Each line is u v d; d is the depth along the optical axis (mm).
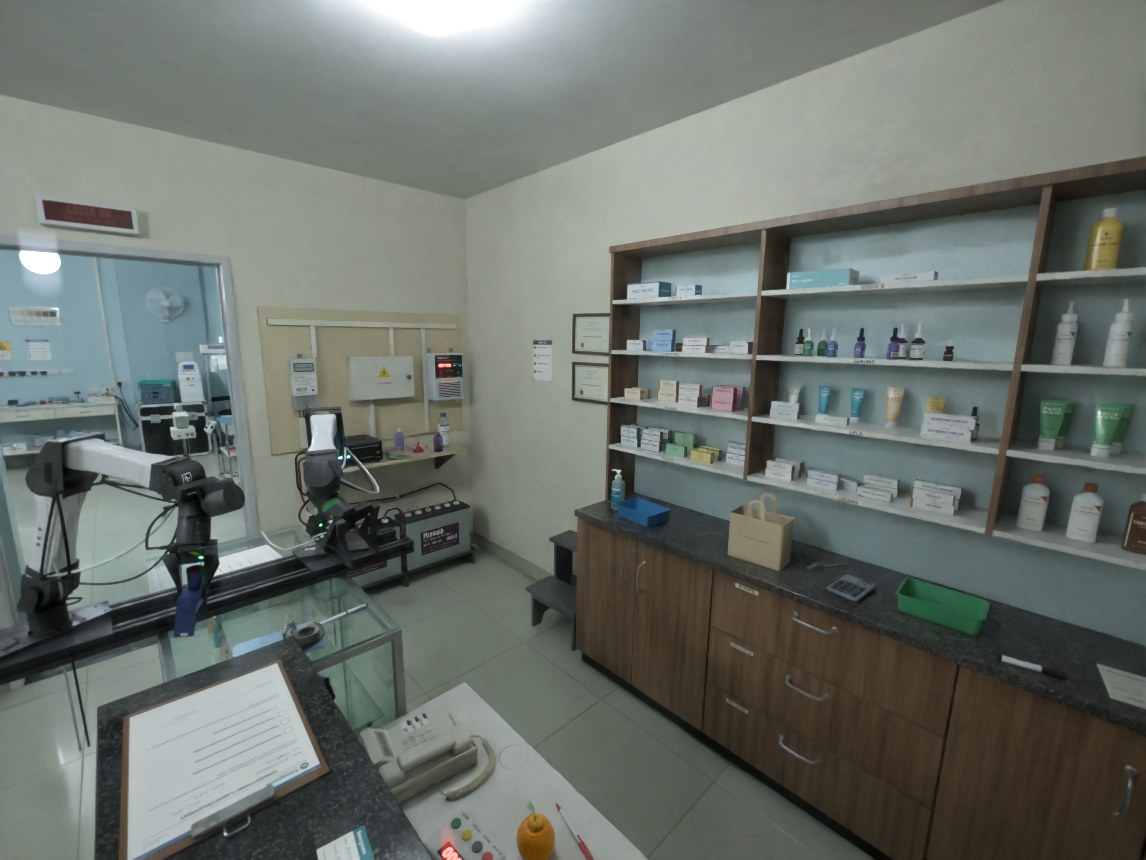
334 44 1697
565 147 2601
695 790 1858
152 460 995
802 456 2005
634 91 2002
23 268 6064
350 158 2793
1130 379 1332
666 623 2089
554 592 2812
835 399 1888
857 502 1673
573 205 2809
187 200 2537
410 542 1612
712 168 2167
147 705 819
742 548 1876
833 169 1819
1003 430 1374
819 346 1850
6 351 6061
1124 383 1341
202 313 7228
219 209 2633
